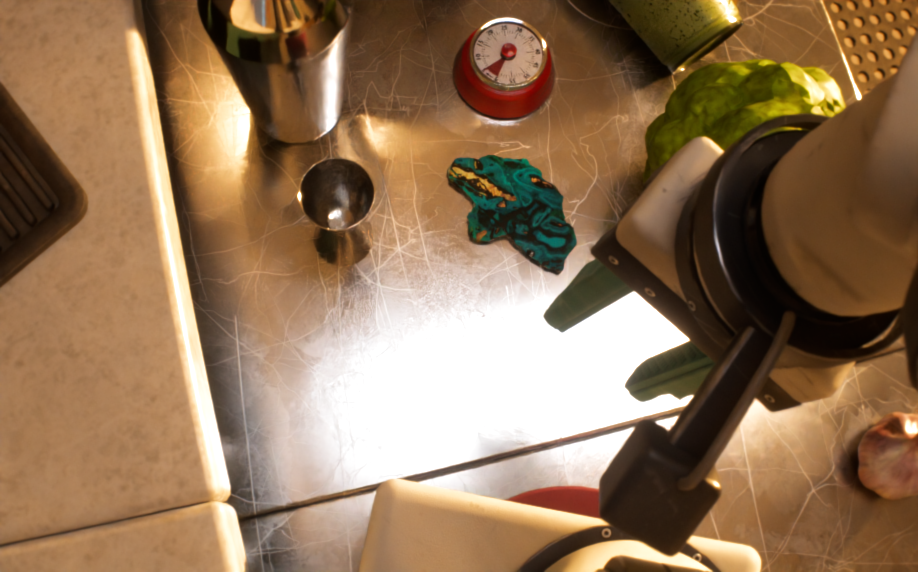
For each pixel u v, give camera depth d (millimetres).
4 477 436
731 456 665
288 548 630
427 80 714
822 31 749
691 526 260
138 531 435
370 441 651
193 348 465
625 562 346
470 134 707
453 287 679
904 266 233
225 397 650
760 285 275
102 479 440
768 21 747
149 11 713
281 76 570
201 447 447
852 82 740
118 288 461
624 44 733
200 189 683
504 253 687
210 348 657
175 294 464
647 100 723
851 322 279
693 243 293
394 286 677
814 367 280
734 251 276
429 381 663
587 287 387
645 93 724
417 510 461
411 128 705
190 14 714
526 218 688
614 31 735
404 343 668
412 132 704
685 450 268
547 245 685
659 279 322
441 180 697
